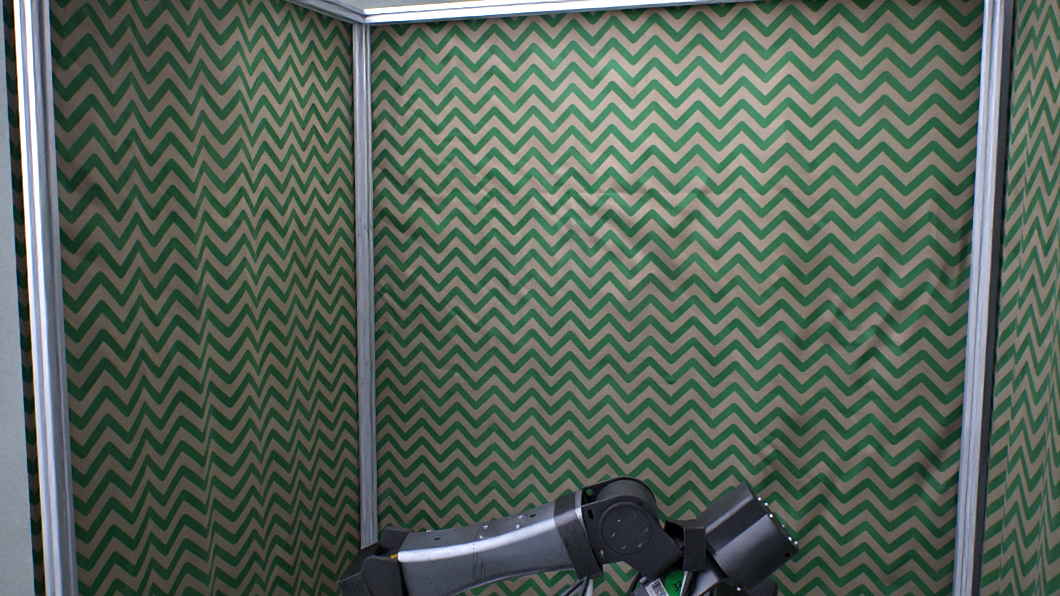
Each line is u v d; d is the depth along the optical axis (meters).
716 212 1.203
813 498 1.201
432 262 1.337
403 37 1.319
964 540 1.112
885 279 1.140
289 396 1.214
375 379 1.392
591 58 1.235
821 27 1.137
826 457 1.192
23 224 0.811
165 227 0.988
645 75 1.207
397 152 1.340
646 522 0.769
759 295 1.190
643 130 1.215
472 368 1.336
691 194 1.211
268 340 1.173
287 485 1.217
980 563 1.202
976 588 1.207
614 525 0.772
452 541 0.809
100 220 0.891
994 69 1.051
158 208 0.977
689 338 1.233
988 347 1.174
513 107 1.282
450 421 1.355
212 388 1.077
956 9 1.080
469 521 1.362
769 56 1.156
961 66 1.085
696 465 1.249
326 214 1.289
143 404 0.960
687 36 1.191
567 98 1.254
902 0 1.101
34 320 0.804
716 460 1.237
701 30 1.185
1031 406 0.882
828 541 1.202
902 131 1.116
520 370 1.318
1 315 1.897
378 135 1.349
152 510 0.983
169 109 0.984
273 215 1.169
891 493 1.162
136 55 0.936
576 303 1.276
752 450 1.214
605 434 1.276
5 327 1.897
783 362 1.189
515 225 1.298
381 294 1.372
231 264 1.089
